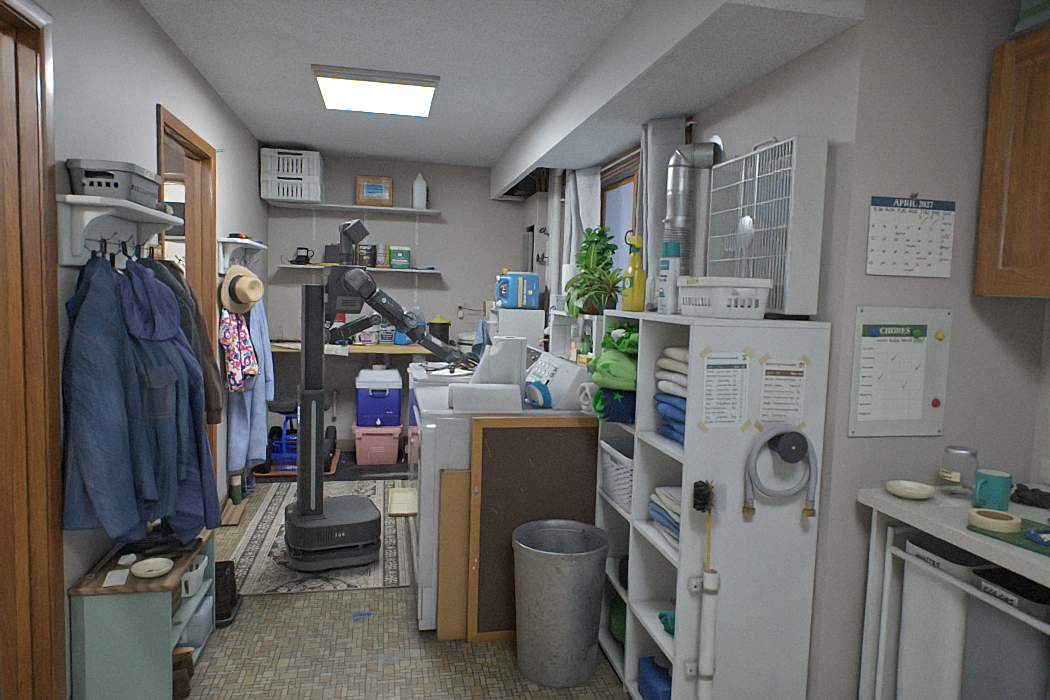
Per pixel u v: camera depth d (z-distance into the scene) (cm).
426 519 269.3
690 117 292.1
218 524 244.5
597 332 329.2
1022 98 182.7
